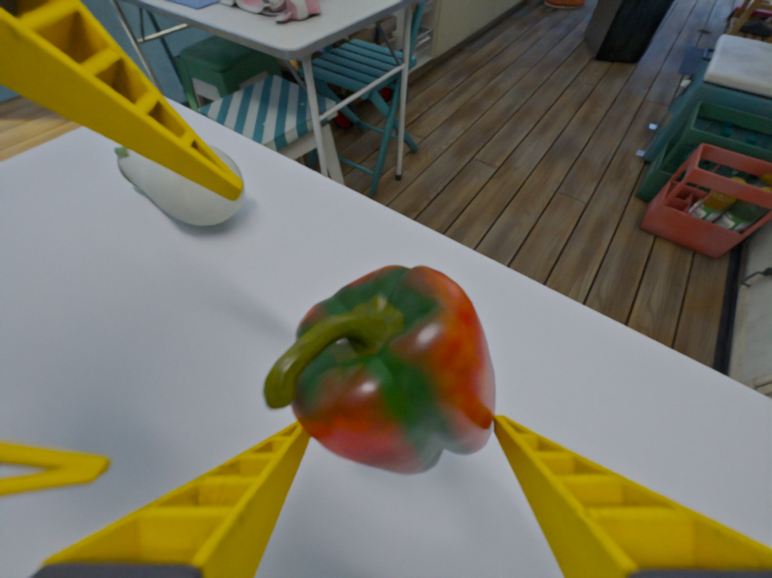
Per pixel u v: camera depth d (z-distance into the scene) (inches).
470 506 7.87
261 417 9.01
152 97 3.94
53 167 15.27
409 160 66.76
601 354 10.10
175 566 2.28
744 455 8.53
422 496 7.98
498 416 4.97
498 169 66.45
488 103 80.01
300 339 3.72
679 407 9.21
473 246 53.57
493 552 7.38
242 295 11.28
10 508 7.81
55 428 8.83
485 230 55.64
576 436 8.77
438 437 4.47
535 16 114.45
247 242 12.66
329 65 50.69
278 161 15.61
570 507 2.81
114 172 15.08
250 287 11.47
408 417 4.05
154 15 56.49
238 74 50.11
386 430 3.88
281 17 32.94
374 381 3.82
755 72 52.33
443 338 3.84
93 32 3.75
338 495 7.99
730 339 43.43
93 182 14.67
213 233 12.93
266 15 33.93
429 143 70.22
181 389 9.44
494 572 7.19
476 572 7.19
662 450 8.58
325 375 4.12
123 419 8.96
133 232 12.94
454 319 3.96
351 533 7.57
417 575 7.16
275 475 3.64
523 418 9.02
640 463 8.41
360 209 13.74
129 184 14.60
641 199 60.29
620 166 65.94
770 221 50.05
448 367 3.86
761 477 8.24
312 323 5.01
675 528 2.64
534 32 106.18
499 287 11.51
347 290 5.38
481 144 70.13
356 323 4.28
